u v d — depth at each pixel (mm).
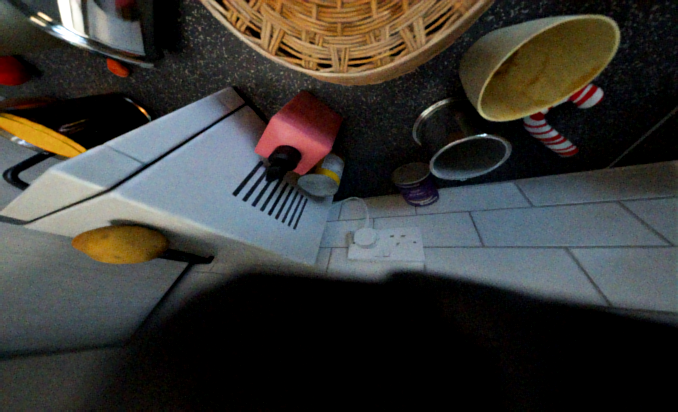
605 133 266
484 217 346
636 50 185
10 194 336
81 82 289
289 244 302
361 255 351
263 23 127
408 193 362
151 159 163
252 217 246
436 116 241
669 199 264
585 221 282
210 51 230
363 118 289
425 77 228
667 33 173
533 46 175
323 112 256
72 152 259
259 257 322
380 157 361
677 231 238
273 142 214
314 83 250
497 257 292
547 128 253
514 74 196
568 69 150
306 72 149
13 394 222
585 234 271
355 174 418
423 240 359
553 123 261
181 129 188
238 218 228
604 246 254
